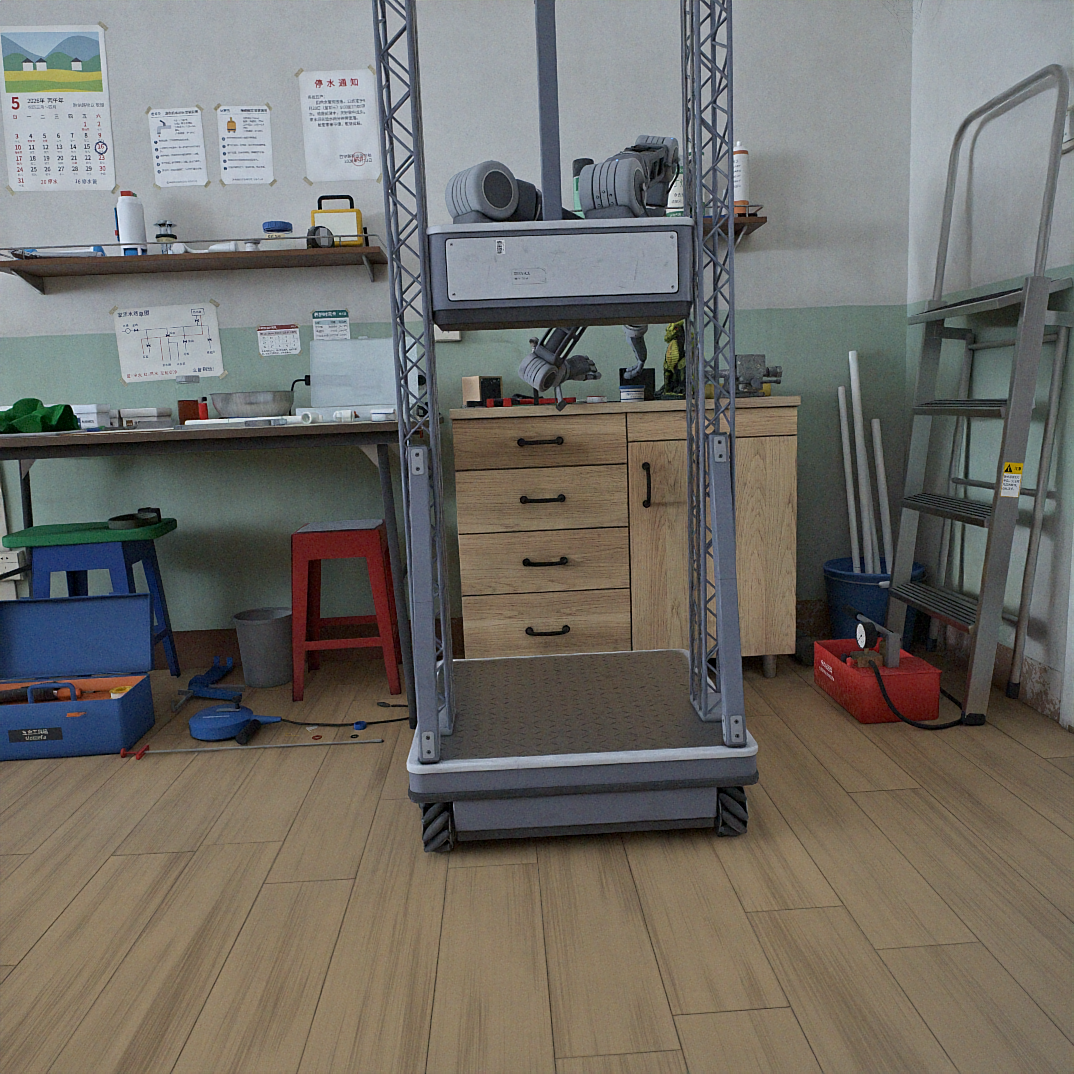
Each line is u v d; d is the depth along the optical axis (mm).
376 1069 1023
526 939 1264
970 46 2209
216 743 2072
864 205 2577
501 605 2270
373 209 2515
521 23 2453
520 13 2449
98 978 1209
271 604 2683
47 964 1244
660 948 1231
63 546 2292
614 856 1487
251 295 2536
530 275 1442
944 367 2427
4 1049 1074
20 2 2383
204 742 2081
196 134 2459
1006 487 1899
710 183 2547
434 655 1462
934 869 1402
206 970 1219
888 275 2613
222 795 1785
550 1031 1075
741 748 1466
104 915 1364
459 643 2728
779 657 2575
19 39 2397
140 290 2519
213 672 2609
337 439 1940
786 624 2315
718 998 1122
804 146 2542
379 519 2530
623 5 2458
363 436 1942
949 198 2225
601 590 2276
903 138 2552
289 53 2437
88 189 2468
